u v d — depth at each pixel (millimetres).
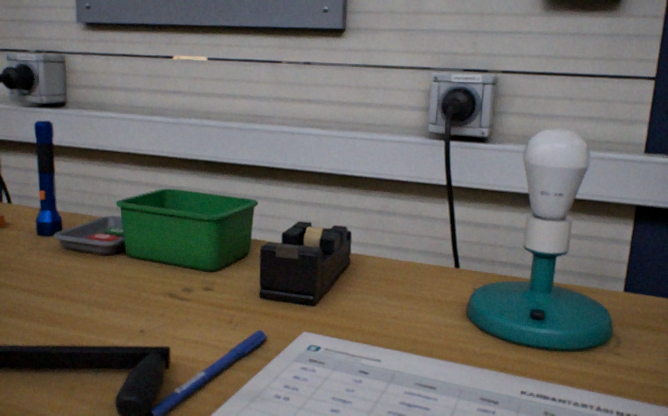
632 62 757
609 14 755
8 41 1069
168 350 486
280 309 637
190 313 617
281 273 647
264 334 560
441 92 792
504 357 551
